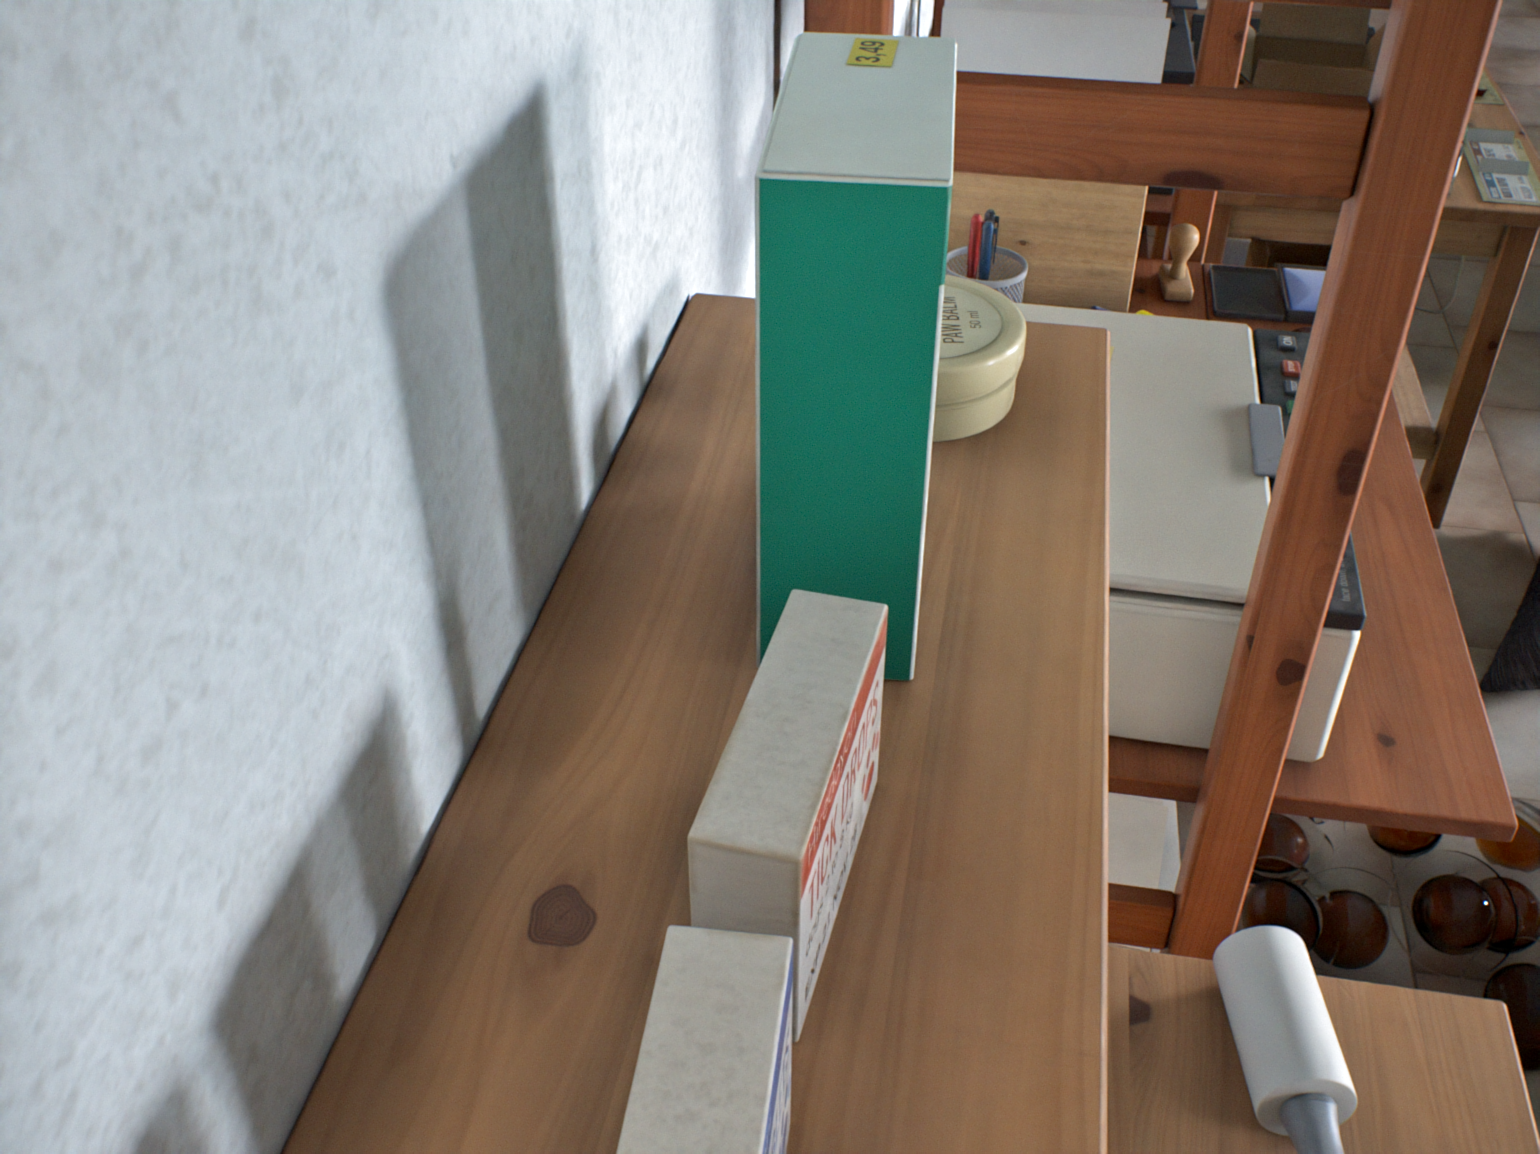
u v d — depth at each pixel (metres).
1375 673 1.139
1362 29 2.427
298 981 0.319
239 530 0.273
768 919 0.313
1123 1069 0.842
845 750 0.334
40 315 0.210
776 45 0.767
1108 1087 0.833
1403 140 0.729
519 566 0.439
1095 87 0.751
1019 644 0.447
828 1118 0.322
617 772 0.404
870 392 0.377
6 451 0.206
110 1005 0.248
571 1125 0.321
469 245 0.371
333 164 0.294
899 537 0.402
